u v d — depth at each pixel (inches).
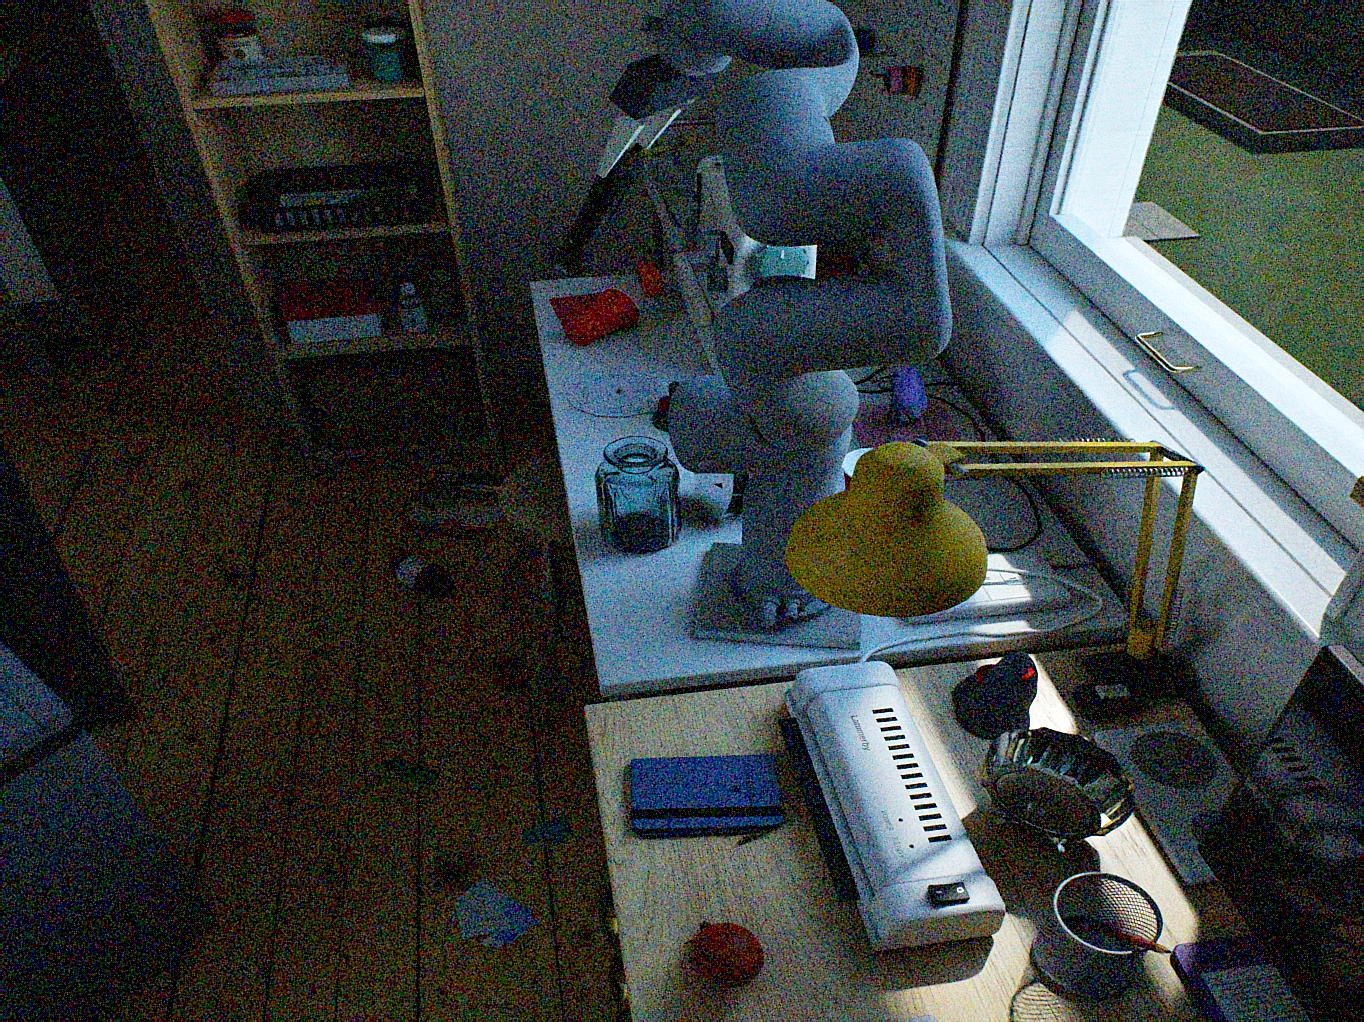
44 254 120.02
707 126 101.60
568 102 98.16
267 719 84.34
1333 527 43.48
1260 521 43.73
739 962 36.43
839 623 51.15
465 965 67.98
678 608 52.97
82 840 57.93
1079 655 50.86
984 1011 37.39
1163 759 45.26
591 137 100.74
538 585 96.42
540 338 74.89
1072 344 55.42
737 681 50.34
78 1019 63.58
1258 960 38.40
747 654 50.42
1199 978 37.90
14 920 56.64
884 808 41.23
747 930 37.87
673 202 90.90
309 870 73.56
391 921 70.46
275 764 80.82
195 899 67.30
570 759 80.84
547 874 73.08
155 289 144.67
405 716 84.41
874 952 39.17
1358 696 28.12
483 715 84.39
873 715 44.92
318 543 101.52
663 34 42.03
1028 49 57.07
